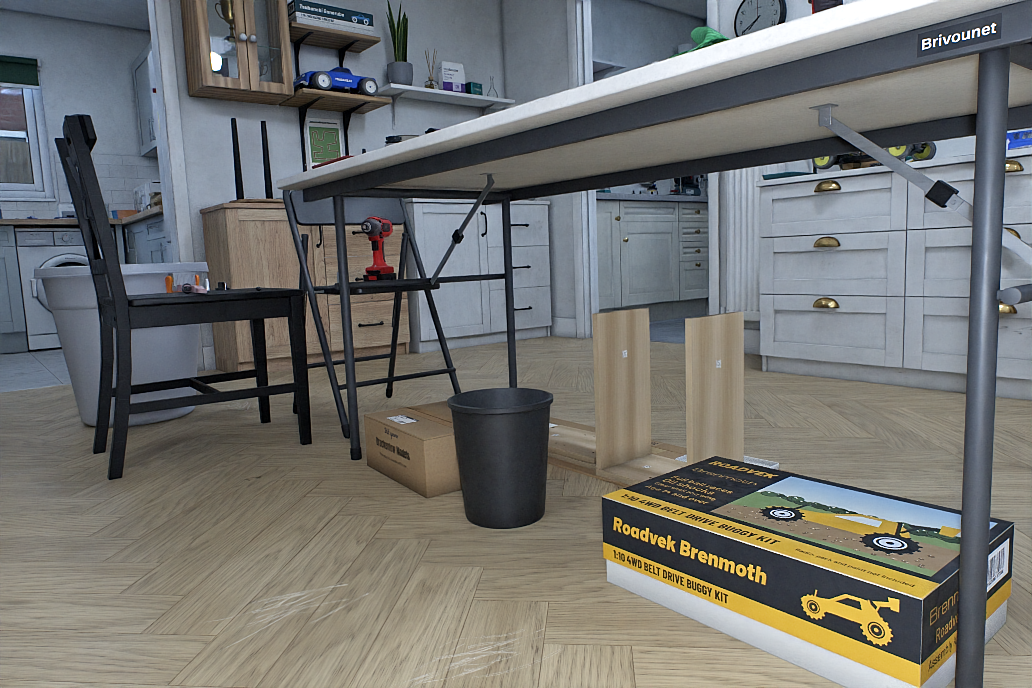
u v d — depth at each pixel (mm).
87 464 1922
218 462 1888
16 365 4169
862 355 2585
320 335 2149
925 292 2394
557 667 884
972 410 696
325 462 1846
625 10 5358
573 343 4127
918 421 2017
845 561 833
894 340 2491
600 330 1586
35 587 1173
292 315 1982
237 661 927
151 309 1799
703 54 791
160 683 884
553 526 1345
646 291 4961
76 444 2155
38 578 1207
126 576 1201
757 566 890
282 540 1331
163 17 3398
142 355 2335
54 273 2223
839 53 740
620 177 1773
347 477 1708
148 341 2338
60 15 5253
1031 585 1042
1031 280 2156
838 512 987
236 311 1910
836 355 2662
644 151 1436
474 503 1354
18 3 4991
